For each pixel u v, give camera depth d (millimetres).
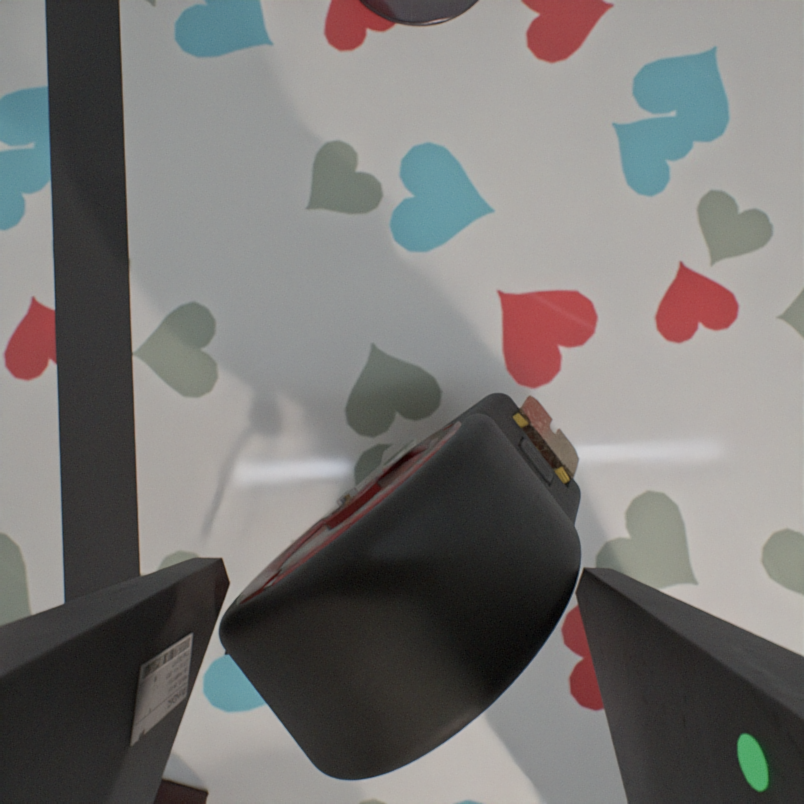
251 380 242
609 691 102
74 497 239
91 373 241
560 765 239
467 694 97
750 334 247
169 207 245
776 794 55
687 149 249
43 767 63
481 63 249
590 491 243
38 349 241
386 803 237
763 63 251
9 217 243
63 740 66
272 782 236
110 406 241
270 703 112
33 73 246
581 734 239
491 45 250
